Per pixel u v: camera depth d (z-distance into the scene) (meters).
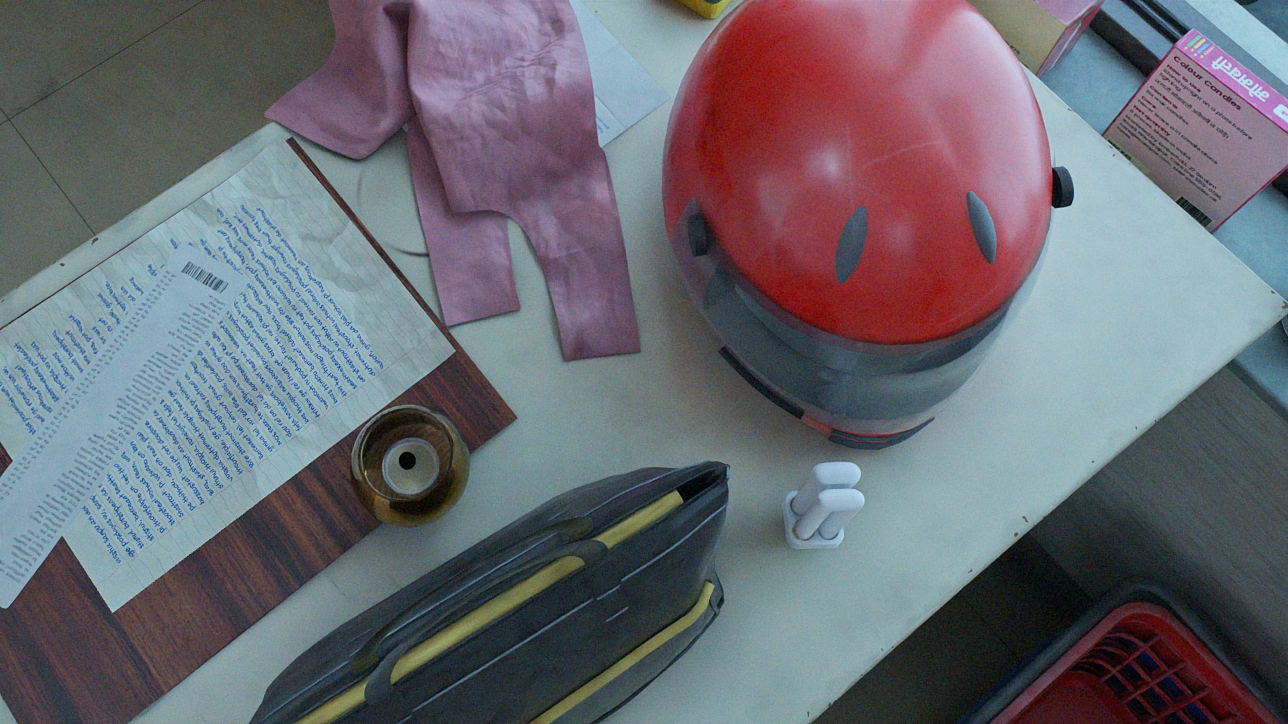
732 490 0.978
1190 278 1.039
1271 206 1.182
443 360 1.011
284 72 2.113
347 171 1.076
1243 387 1.198
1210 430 1.278
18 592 0.953
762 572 0.957
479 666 0.751
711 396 1.005
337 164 1.079
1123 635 1.463
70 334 1.023
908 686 1.768
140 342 1.019
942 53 0.833
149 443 0.991
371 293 1.032
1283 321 1.134
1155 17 1.221
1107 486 1.501
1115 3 1.232
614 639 0.799
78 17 2.152
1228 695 1.392
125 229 1.058
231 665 0.936
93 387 1.006
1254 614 1.419
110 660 0.936
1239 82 1.041
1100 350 1.017
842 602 0.949
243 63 2.120
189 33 2.140
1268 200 1.184
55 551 0.963
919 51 0.831
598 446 0.991
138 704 0.925
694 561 0.799
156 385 1.006
